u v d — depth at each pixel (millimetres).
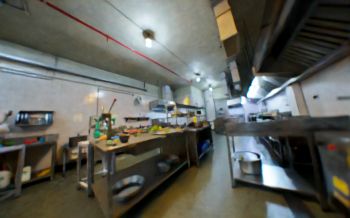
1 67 1676
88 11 1557
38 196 1244
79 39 2068
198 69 4276
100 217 935
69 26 1746
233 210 914
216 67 4203
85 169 2109
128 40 2326
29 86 1968
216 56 3389
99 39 2161
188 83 5929
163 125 4965
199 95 7175
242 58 3596
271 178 1159
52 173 1705
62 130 2324
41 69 2155
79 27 1802
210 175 1602
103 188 1146
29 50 2022
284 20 1029
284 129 977
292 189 934
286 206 857
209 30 2275
